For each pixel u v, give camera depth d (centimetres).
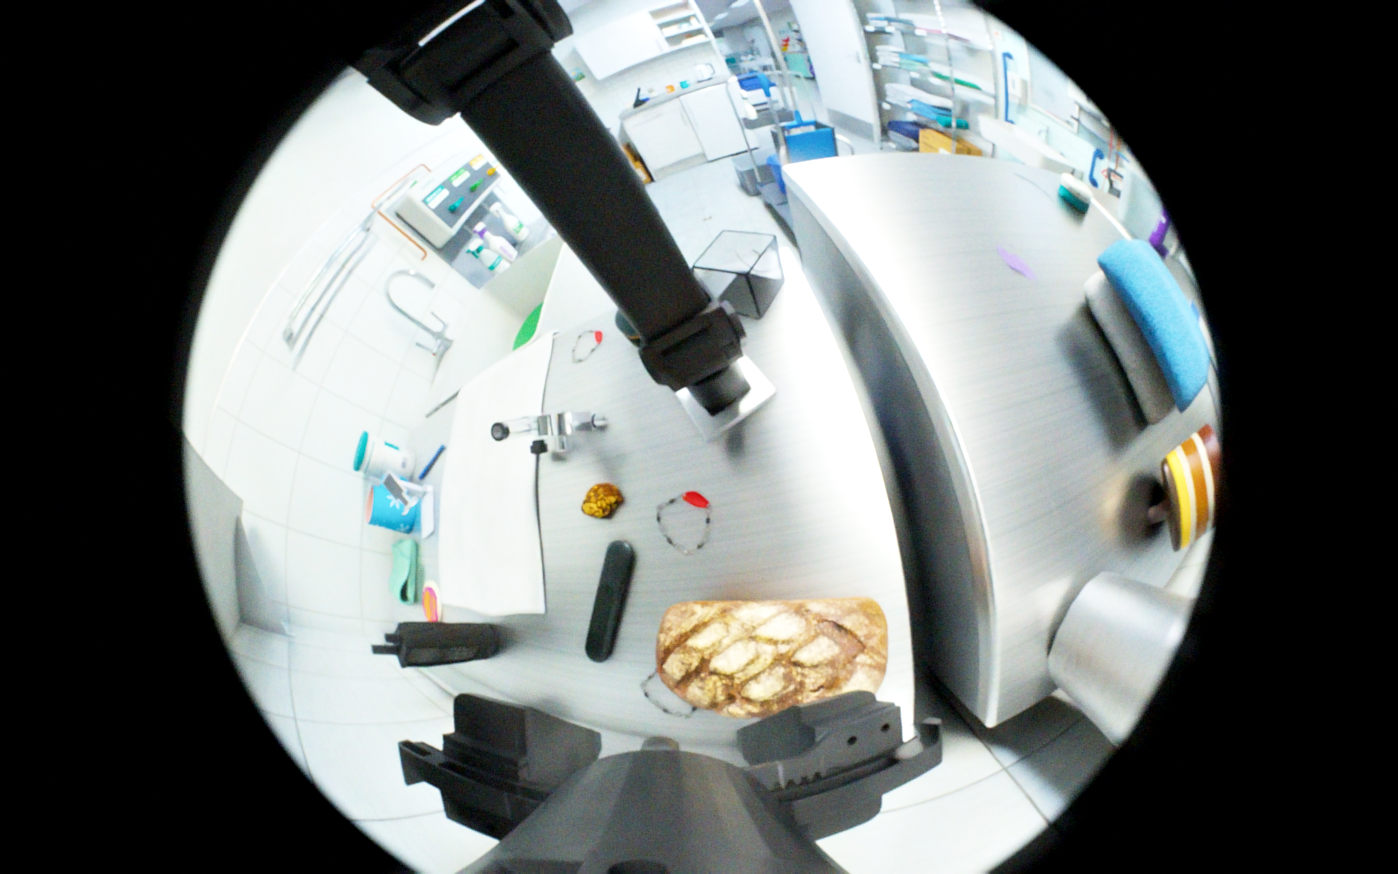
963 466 15.8
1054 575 10.3
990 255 18.5
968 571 15.5
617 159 10.6
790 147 100.6
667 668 18.0
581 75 148.6
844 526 26.1
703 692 16.0
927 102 85.2
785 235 164.6
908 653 19.8
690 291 18.1
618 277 16.0
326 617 29.1
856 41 76.8
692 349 21.8
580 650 30.3
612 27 88.6
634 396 39.5
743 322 37.6
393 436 66.3
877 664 14.6
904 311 20.3
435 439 59.6
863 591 23.5
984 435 15.5
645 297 17.6
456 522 45.4
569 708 27.8
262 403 20.7
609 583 30.6
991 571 12.8
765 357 34.8
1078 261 13.3
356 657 24.5
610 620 29.2
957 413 16.7
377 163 39.4
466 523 44.2
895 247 22.5
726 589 27.8
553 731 7.3
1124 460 8.7
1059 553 10.6
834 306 38.8
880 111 168.1
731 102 112.6
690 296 18.4
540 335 63.0
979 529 14.2
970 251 19.4
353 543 45.8
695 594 28.6
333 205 29.1
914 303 20.2
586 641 29.1
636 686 26.8
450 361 81.1
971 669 13.0
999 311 17.0
